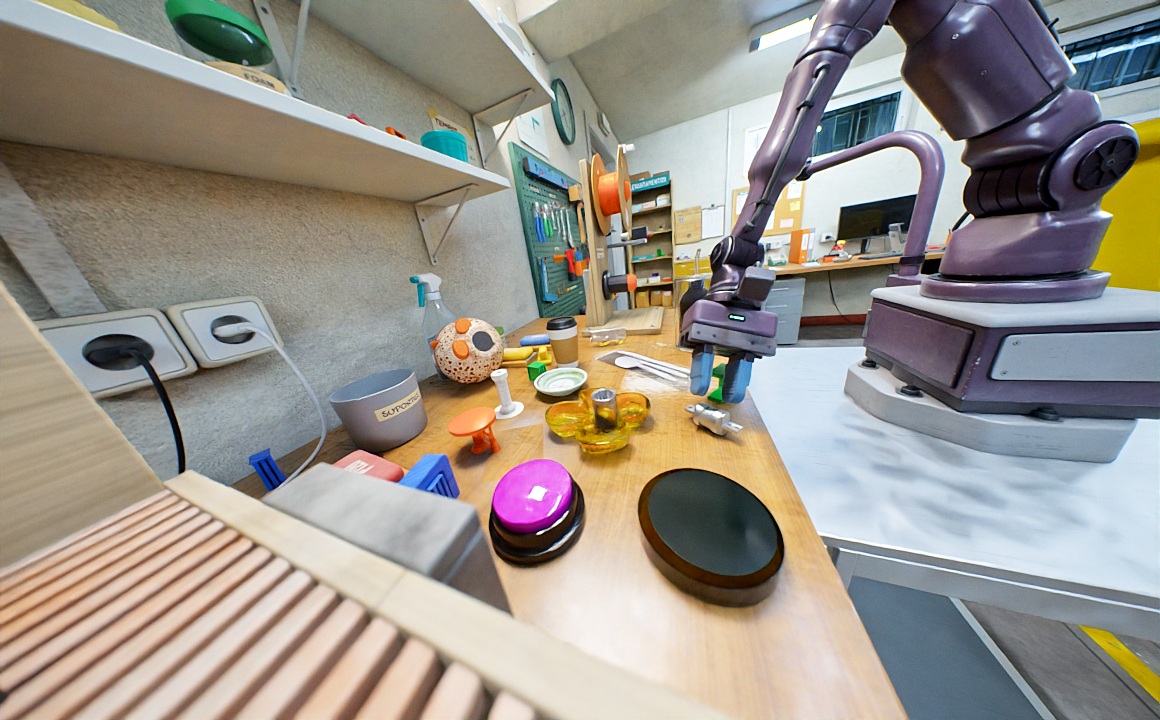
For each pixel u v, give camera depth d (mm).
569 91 1642
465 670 66
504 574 204
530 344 725
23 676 78
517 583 197
